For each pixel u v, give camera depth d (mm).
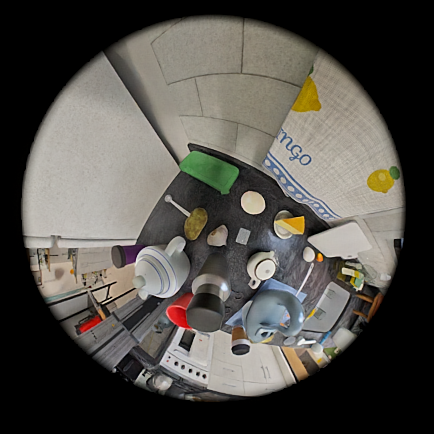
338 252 141
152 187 424
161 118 230
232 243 280
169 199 343
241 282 242
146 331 201
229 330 182
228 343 459
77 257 416
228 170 261
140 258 162
